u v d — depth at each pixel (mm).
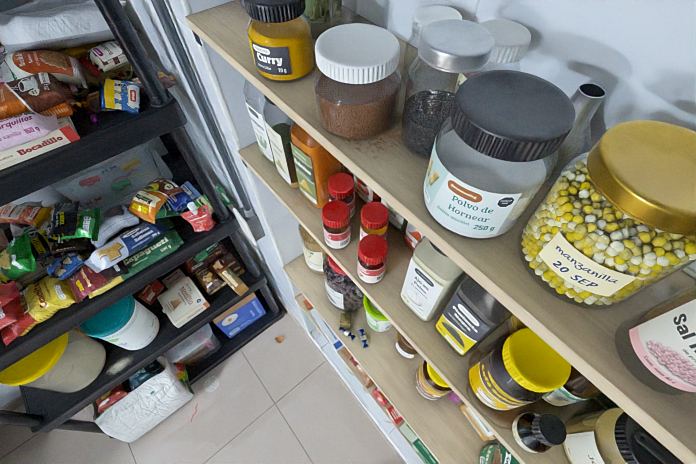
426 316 468
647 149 186
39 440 1554
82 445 1544
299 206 606
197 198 1092
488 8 338
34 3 670
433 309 448
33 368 1030
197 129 945
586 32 286
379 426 1497
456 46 247
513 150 197
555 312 239
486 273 256
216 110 651
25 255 876
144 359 1278
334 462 1509
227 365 1737
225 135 709
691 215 161
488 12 340
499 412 425
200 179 930
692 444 195
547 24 305
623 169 178
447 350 468
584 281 214
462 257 265
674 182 173
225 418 1604
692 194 168
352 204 557
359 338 977
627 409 214
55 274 898
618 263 193
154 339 1314
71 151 669
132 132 724
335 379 1701
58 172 681
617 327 233
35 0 669
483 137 201
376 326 941
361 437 1562
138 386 1404
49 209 1015
